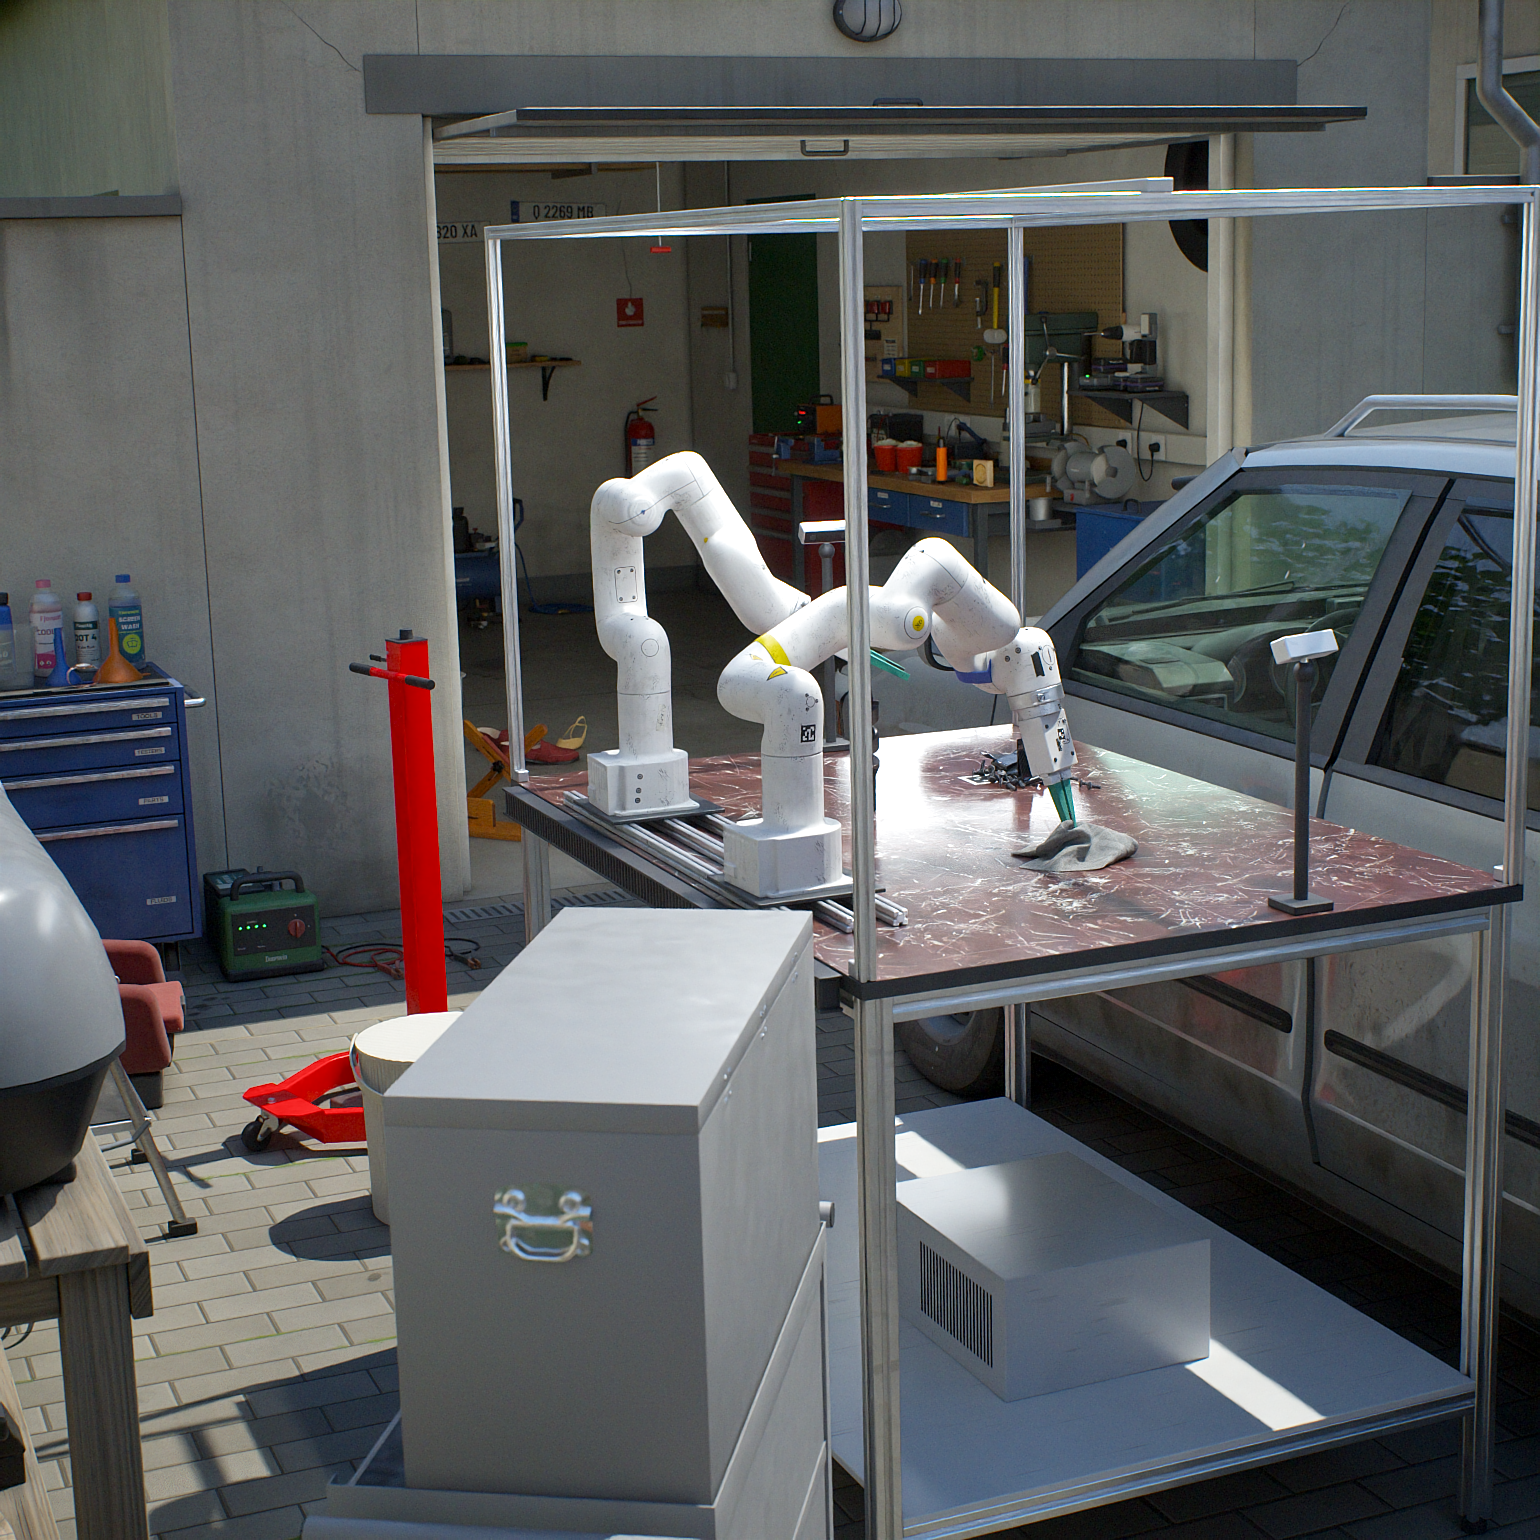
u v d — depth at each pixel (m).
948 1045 5.295
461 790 7.107
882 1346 3.010
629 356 13.260
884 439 10.773
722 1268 2.082
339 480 6.718
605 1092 2.011
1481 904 3.242
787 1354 2.389
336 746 6.841
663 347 13.325
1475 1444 3.412
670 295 13.291
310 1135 5.098
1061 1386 3.397
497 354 3.970
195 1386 4.015
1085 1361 3.406
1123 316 9.266
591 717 9.876
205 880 6.616
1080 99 7.376
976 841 3.588
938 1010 2.959
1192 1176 4.806
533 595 13.277
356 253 6.632
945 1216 3.561
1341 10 7.676
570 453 13.225
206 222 6.468
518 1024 2.199
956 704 5.036
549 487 13.212
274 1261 4.515
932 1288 3.544
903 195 10.859
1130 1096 4.608
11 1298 2.665
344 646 6.802
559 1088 2.024
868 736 2.849
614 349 13.221
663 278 13.259
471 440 13.004
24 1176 2.723
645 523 3.652
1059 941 3.054
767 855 3.193
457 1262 2.038
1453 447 3.968
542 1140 2.004
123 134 7.142
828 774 4.084
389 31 6.566
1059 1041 4.808
